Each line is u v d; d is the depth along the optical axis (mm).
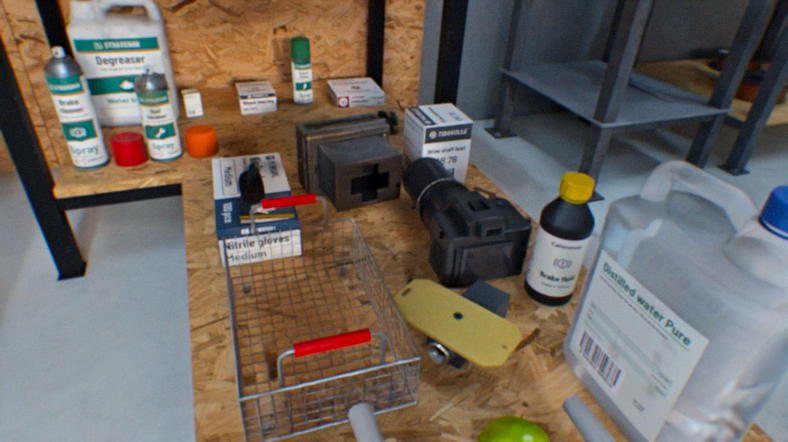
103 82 1104
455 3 998
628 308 506
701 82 1755
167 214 1227
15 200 1252
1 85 804
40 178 898
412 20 1544
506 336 585
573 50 1812
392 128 1179
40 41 1241
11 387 795
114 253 1090
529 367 618
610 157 1610
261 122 1226
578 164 1557
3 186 1305
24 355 849
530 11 1513
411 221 883
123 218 1205
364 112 1310
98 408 770
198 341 631
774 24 2057
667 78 1779
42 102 1311
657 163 1587
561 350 643
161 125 990
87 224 1178
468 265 713
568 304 718
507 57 1597
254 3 1364
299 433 516
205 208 890
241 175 857
